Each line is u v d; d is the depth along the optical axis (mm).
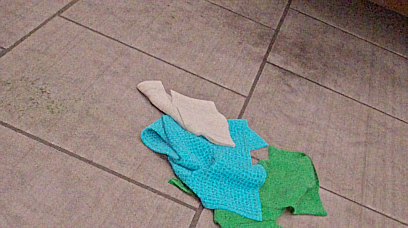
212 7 1934
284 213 1243
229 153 1332
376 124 1680
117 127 1284
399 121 1741
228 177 1216
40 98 1276
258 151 1386
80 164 1157
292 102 1620
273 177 1316
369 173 1468
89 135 1233
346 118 1649
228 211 1169
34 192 1062
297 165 1354
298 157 1412
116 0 1752
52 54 1421
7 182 1059
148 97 1390
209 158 1254
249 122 1470
